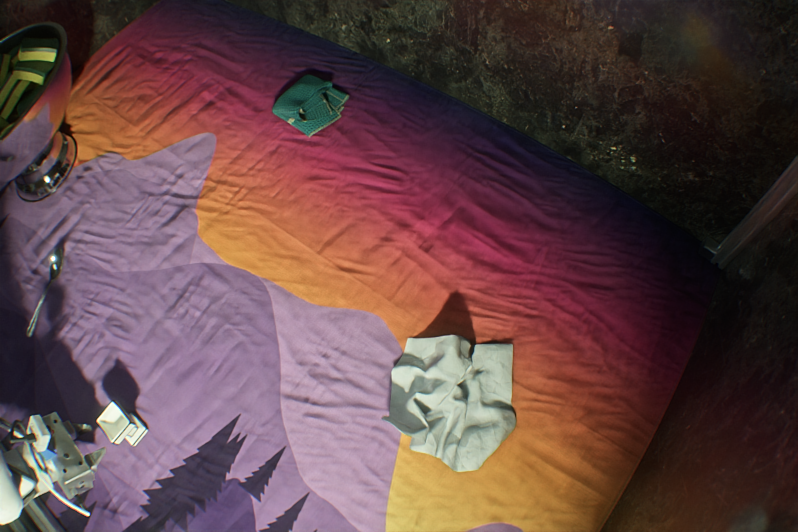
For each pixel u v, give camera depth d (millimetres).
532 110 910
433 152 955
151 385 768
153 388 766
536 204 904
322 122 971
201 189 931
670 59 636
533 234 878
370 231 885
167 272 857
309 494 699
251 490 699
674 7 565
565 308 819
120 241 887
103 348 795
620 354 782
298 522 679
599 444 720
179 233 891
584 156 916
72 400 751
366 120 992
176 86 1059
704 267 845
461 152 955
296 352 795
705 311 808
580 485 694
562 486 695
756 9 476
